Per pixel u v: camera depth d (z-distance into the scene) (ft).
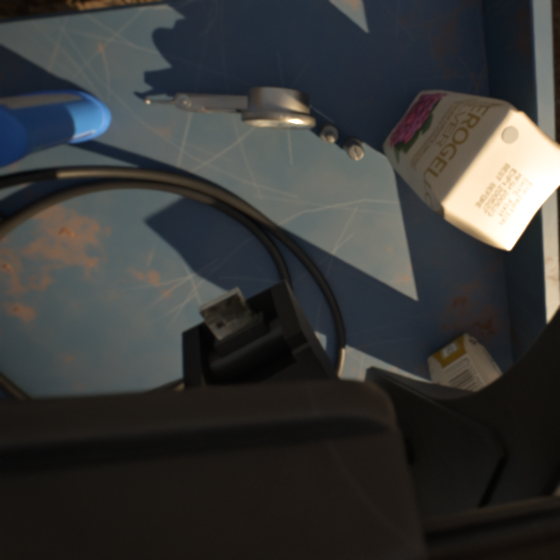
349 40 0.651
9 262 0.621
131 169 0.596
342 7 0.633
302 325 0.423
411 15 0.664
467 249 0.840
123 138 0.610
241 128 0.650
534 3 0.549
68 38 0.554
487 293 0.891
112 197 0.631
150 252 0.673
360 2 0.638
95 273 0.660
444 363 0.843
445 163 0.437
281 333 0.427
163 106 0.611
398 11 0.657
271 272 0.741
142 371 0.735
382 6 0.648
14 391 0.671
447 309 0.875
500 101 0.449
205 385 0.387
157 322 0.713
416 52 0.685
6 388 0.664
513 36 0.612
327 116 0.680
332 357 0.835
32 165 0.590
